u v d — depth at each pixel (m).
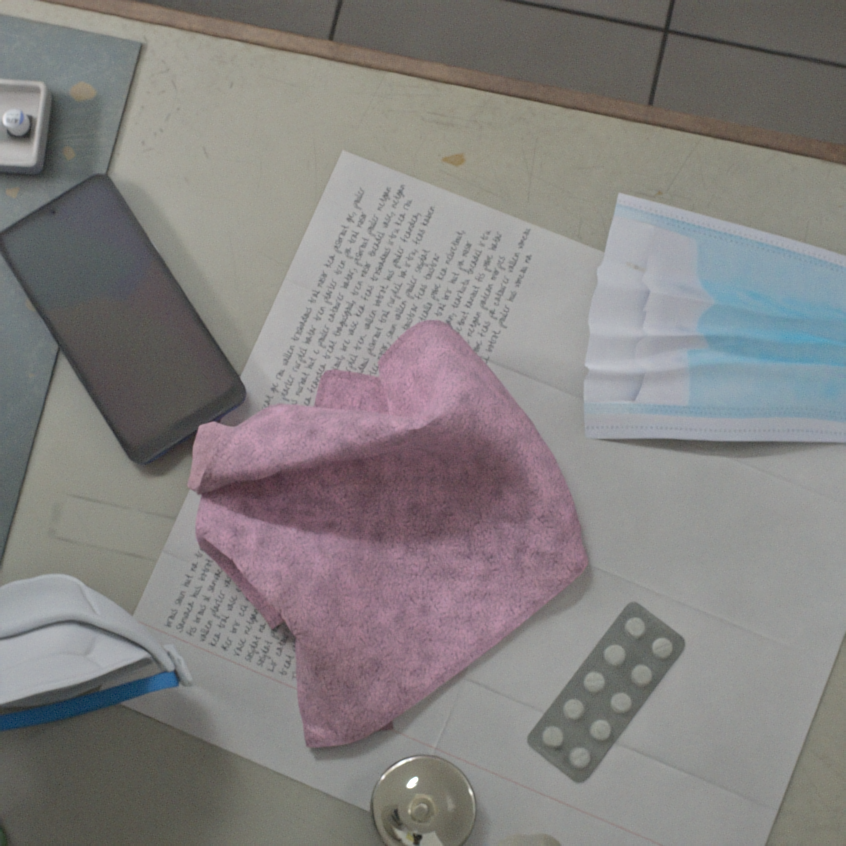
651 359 0.950
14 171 0.980
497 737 0.919
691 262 0.964
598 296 0.958
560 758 0.915
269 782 0.919
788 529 0.935
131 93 0.994
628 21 1.824
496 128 0.984
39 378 0.962
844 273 0.960
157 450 0.944
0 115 0.989
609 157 0.978
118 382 0.952
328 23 1.833
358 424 0.891
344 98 0.990
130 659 0.848
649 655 0.924
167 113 0.991
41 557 0.945
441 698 0.924
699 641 0.925
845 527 0.934
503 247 0.969
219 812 0.917
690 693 0.920
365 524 0.936
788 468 0.941
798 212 0.969
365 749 0.920
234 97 0.992
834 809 0.907
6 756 0.926
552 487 0.917
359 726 0.911
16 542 0.947
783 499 0.938
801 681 0.920
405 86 0.990
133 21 1.003
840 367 0.944
